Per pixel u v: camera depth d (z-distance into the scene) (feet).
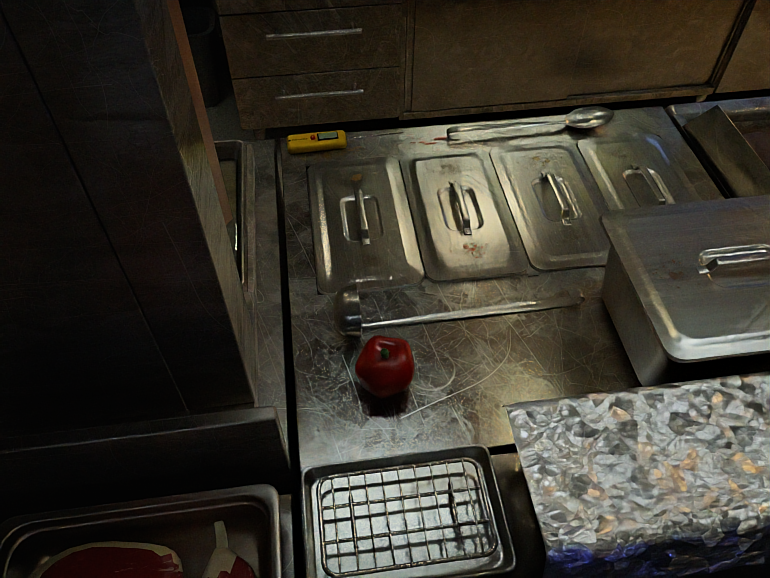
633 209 3.133
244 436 2.501
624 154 4.129
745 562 2.321
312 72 7.766
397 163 4.084
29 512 2.751
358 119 8.415
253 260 3.486
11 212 1.916
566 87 8.413
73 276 2.154
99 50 1.577
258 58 7.504
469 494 2.531
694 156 4.159
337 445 2.897
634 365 3.079
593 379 3.113
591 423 2.460
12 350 2.405
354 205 3.871
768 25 8.099
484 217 3.767
